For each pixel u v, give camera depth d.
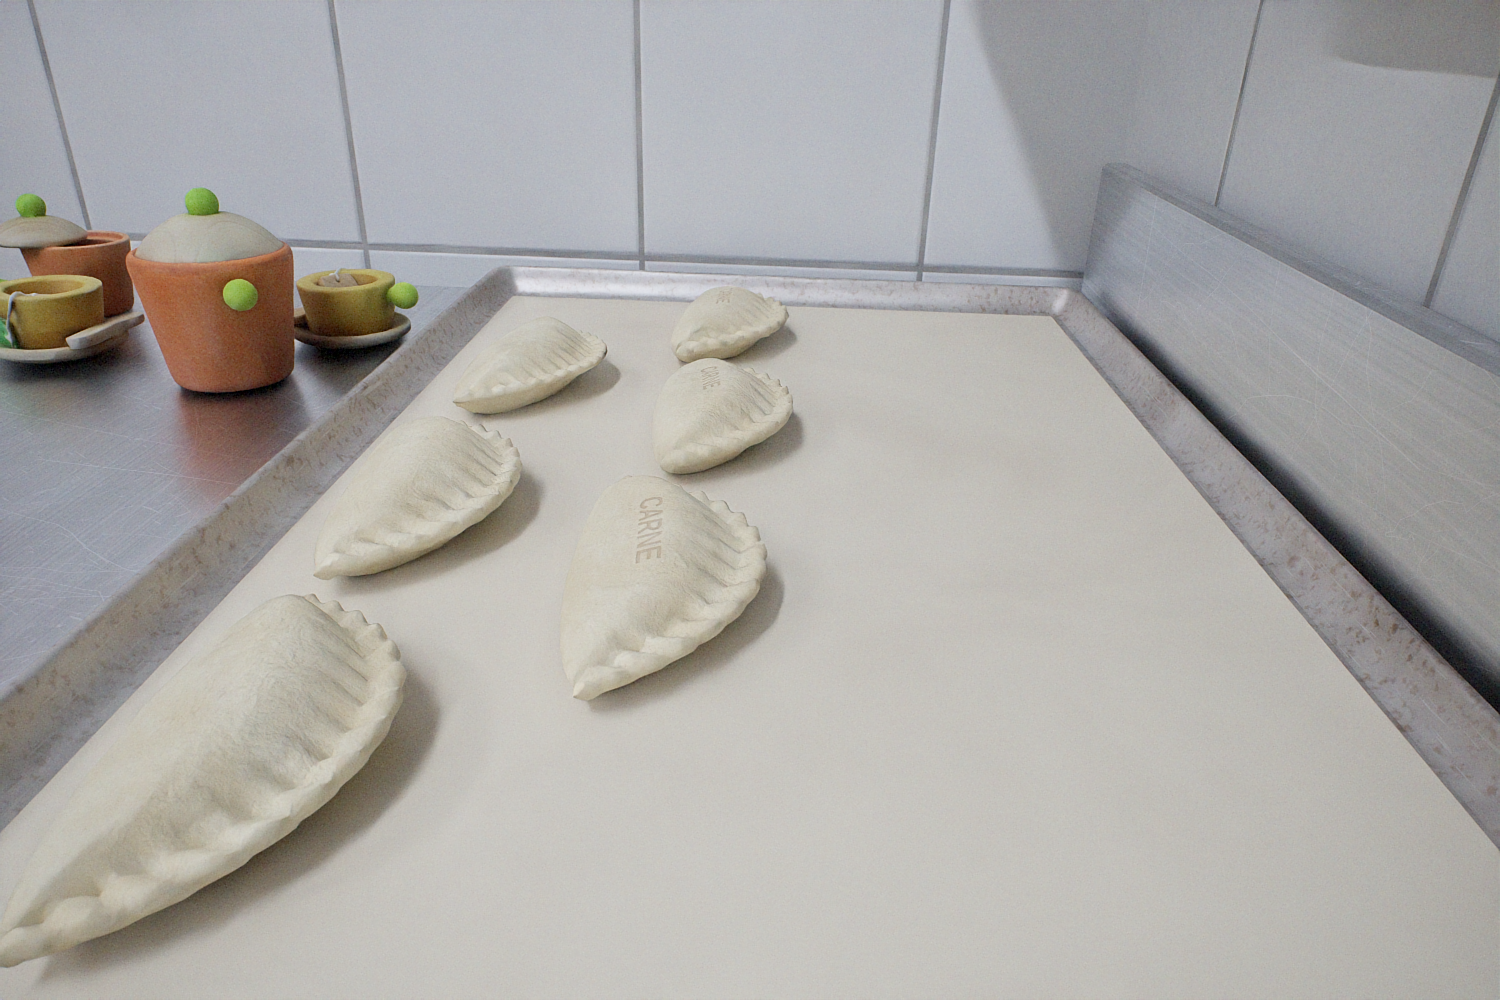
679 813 0.254
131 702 0.286
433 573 0.355
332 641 0.270
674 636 0.298
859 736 0.283
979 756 0.277
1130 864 0.243
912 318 0.668
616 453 0.454
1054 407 0.525
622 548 0.322
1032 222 0.707
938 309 0.689
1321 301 0.388
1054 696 0.302
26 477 0.420
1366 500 0.352
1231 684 0.311
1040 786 0.267
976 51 0.660
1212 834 0.253
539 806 0.254
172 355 0.498
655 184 0.703
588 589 0.309
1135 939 0.224
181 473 0.428
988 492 0.430
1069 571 0.371
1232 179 0.516
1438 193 0.352
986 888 0.235
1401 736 0.291
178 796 0.217
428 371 0.542
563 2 0.655
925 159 0.690
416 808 0.252
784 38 0.660
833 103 0.676
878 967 0.215
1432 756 0.283
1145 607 0.350
